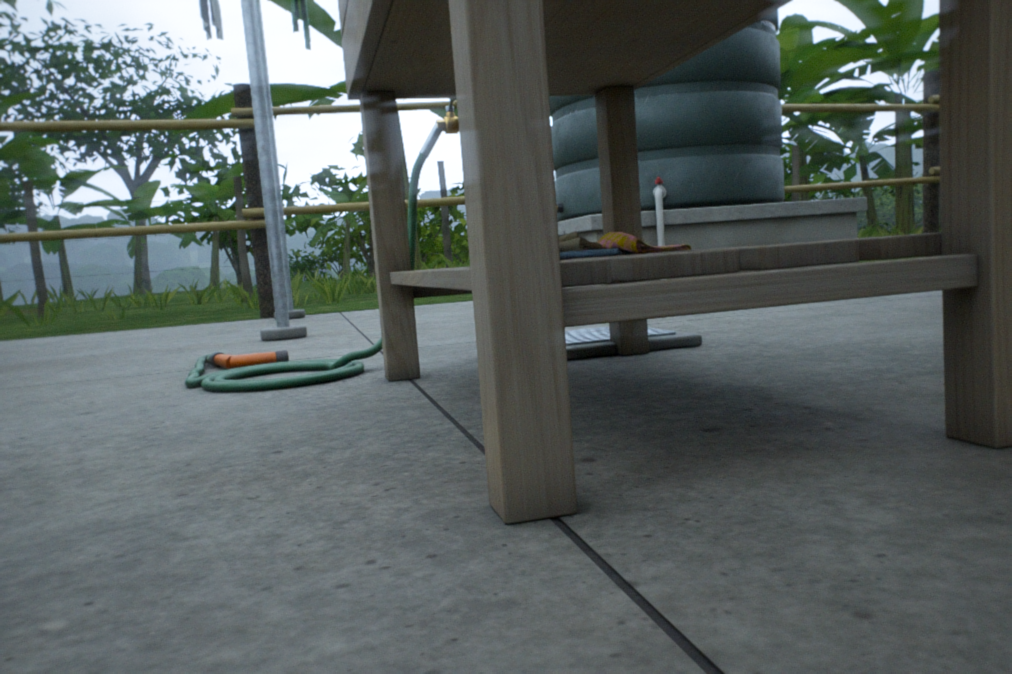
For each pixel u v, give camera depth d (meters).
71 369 2.170
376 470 0.825
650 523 0.603
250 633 0.469
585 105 3.519
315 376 1.500
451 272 0.852
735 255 0.724
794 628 0.426
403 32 1.087
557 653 0.417
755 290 0.678
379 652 0.433
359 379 1.533
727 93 3.355
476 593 0.500
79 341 3.377
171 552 0.622
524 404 0.617
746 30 3.375
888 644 0.404
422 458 0.861
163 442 1.061
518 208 0.604
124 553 0.629
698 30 1.190
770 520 0.592
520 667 0.406
